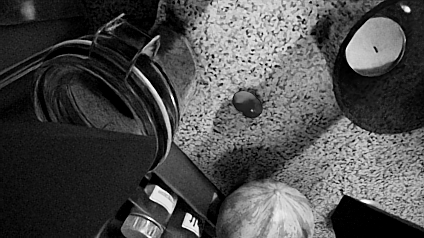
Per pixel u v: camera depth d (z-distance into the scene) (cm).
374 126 16.9
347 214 6.2
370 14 11.6
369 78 14.9
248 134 21.1
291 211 18.0
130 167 5.8
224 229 19.6
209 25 16.2
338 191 22.2
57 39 15.9
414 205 20.4
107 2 17.0
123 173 5.5
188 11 15.9
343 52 13.2
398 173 18.7
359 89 15.6
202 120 21.6
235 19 15.4
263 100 18.6
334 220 6.8
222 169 24.9
